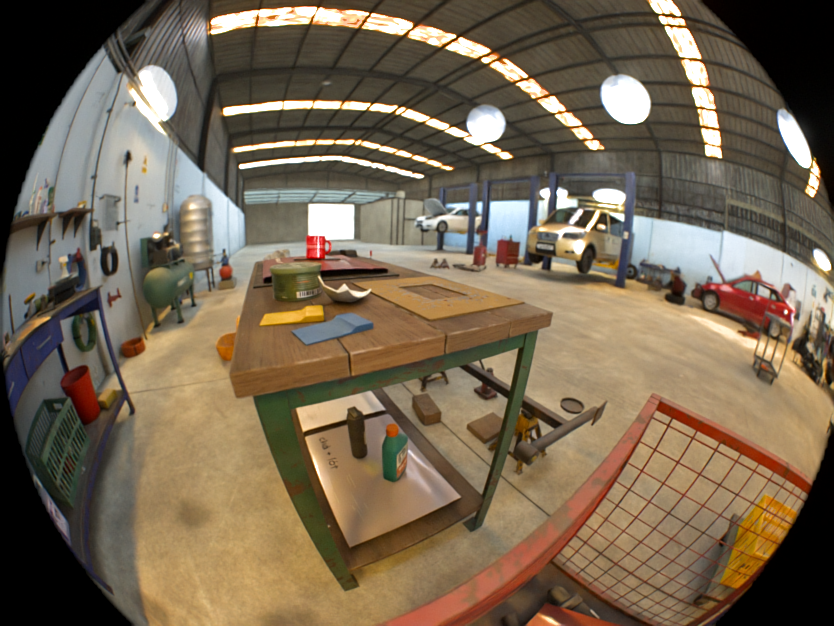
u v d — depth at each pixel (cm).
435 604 12.2
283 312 46.2
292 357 30.8
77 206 68.0
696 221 688.5
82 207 69.6
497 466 70.2
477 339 44.9
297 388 32.8
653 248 874.7
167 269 233.0
